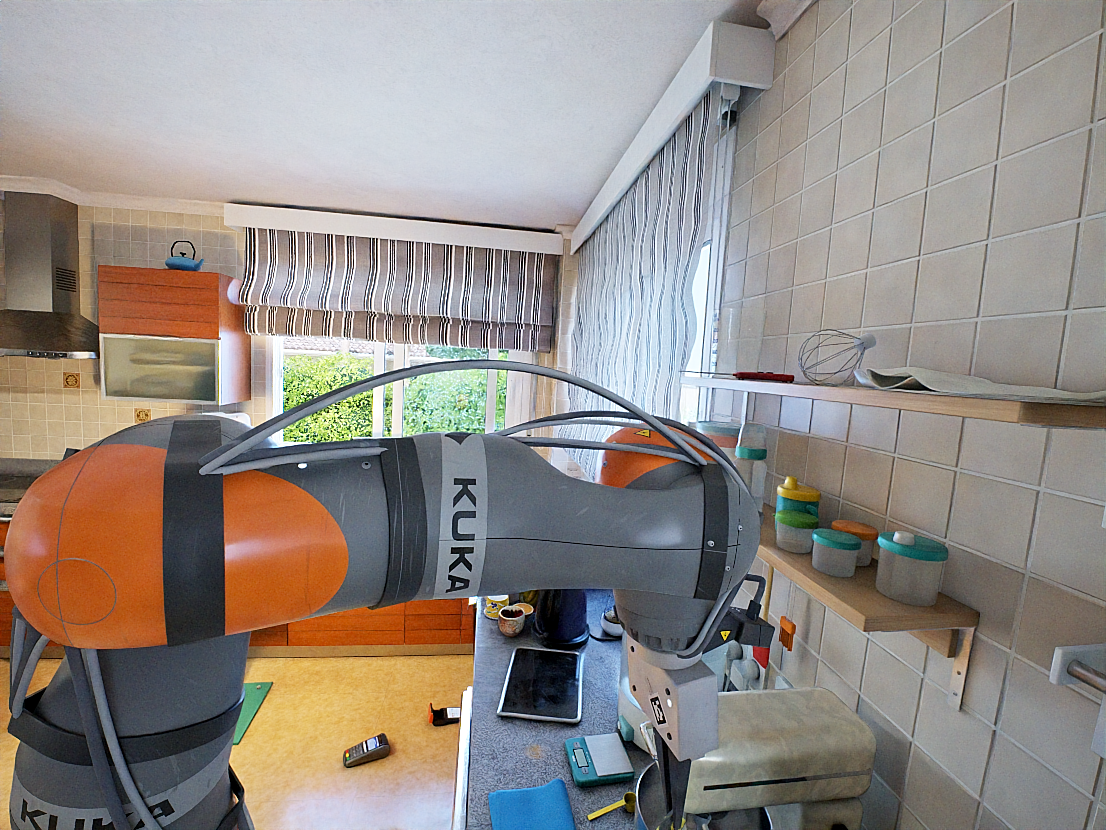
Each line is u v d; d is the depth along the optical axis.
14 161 2.186
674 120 1.262
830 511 0.846
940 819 0.607
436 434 0.379
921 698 0.650
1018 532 0.539
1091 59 0.481
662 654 0.436
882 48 0.764
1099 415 0.410
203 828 0.367
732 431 1.006
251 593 0.268
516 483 0.352
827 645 0.834
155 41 1.269
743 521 0.372
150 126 1.785
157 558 0.242
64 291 2.603
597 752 1.001
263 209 2.642
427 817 1.716
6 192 2.443
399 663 2.597
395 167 2.086
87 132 1.853
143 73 1.427
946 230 0.645
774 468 1.021
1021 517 0.537
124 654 0.329
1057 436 0.505
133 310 2.448
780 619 0.897
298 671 2.470
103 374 2.460
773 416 1.031
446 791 1.829
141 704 0.316
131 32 1.233
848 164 0.837
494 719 1.104
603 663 1.344
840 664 0.801
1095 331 0.474
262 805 1.710
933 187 0.669
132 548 0.238
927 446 0.662
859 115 0.812
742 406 1.159
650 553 0.346
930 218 0.670
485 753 1.004
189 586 0.248
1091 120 0.481
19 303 2.507
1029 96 0.542
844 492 0.815
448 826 1.687
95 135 1.879
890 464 0.723
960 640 0.595
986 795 0.552
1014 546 0.542
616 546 0.344
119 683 0.318
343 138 1.825
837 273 0.855
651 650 0.443
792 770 0.639
